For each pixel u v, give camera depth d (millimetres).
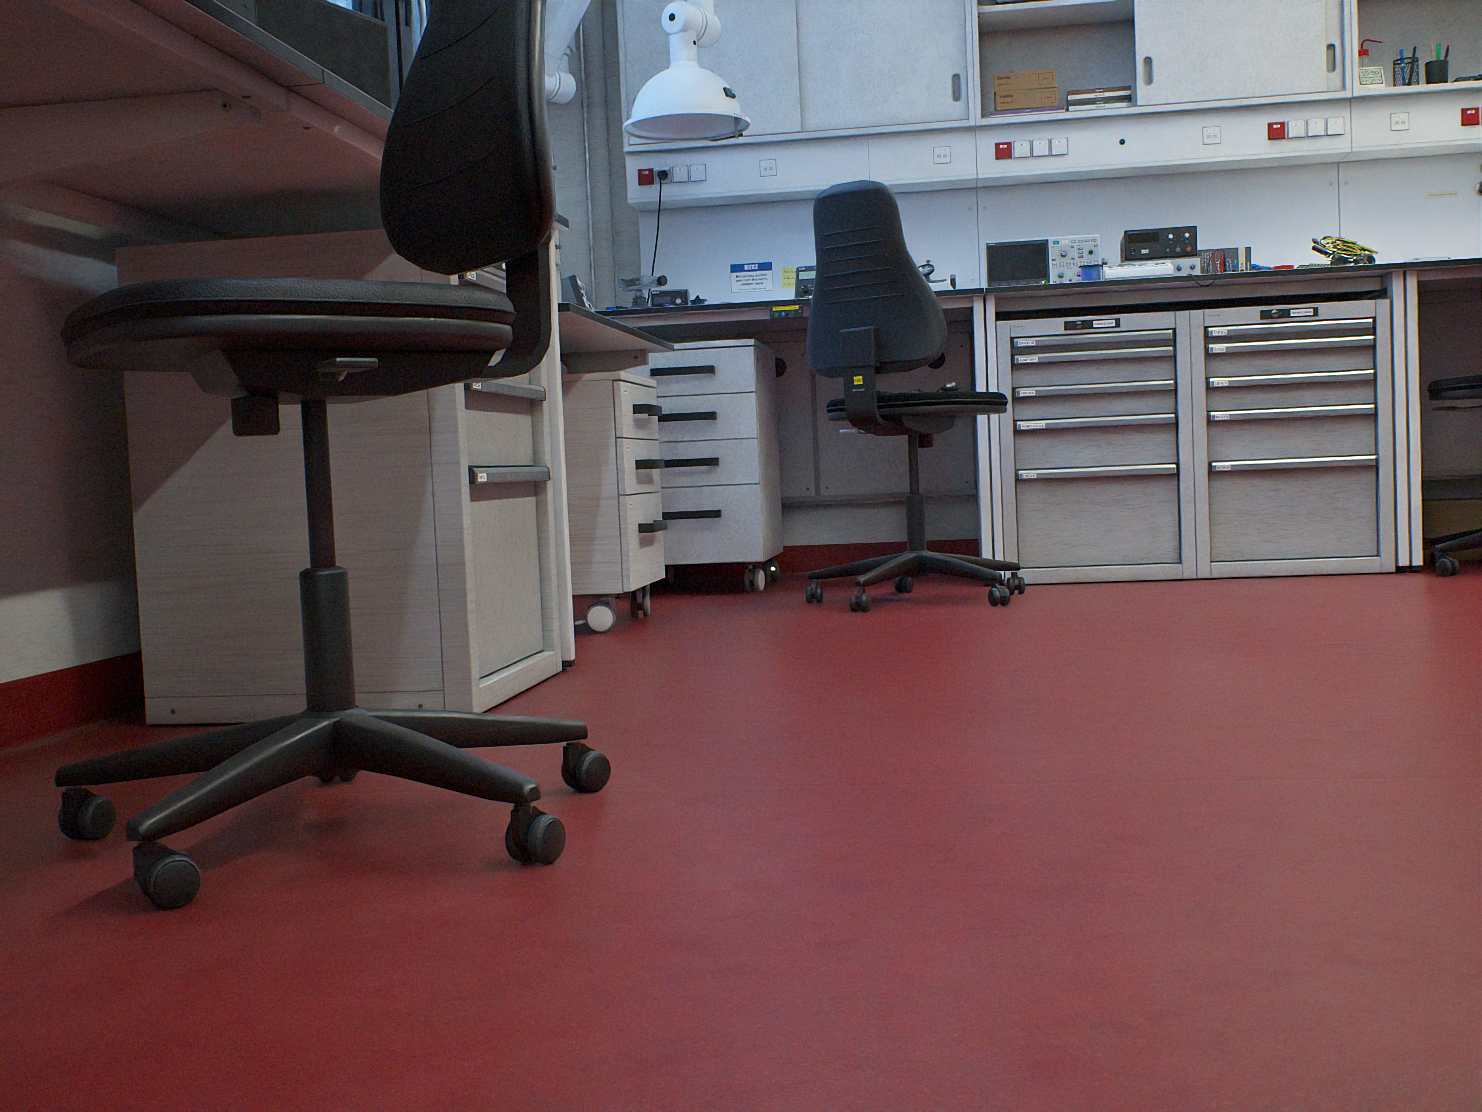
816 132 5204
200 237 2858
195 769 1712
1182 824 1598
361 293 1501
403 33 4293
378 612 2517
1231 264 4758
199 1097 990
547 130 1648
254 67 1792
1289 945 1196
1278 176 5199
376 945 1301
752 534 4778
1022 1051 1006
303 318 1471
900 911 1332
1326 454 4537
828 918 1321
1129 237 4943
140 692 2827
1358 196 5166
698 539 4803
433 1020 1113
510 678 2710
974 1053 1006
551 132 5670
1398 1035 1005
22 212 2525
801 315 4682
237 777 1540
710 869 1501
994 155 5154
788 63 5210
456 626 2499
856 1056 1010
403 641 2513
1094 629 3416
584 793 1889
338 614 1698
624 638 3663
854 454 5505
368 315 1510
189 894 1447
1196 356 4550
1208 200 5236
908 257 3986
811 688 2699
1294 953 1176
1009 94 5165
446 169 1817
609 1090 972
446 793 1926
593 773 1885
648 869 1512
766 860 1526
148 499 2563
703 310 4723
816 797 1807
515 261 1854
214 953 1299
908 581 4569
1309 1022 1035
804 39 5218
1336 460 4503
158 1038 1101
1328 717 2186
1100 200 5287
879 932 1275
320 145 2214
